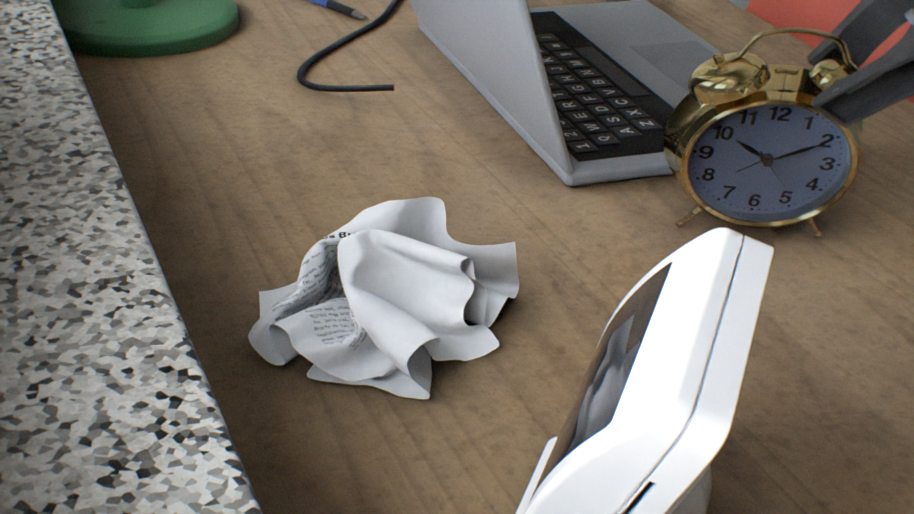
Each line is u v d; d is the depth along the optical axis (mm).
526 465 568
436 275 647
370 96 933
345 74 969
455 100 934
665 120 884
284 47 1013
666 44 1020
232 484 404
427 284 649
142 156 827
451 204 788
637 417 381
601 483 395
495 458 572
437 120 901
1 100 660
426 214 684
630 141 850
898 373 647
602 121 876
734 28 1105
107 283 507
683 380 385
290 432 581
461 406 605
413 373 606
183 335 477
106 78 940
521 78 791
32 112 649
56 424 427
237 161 827
